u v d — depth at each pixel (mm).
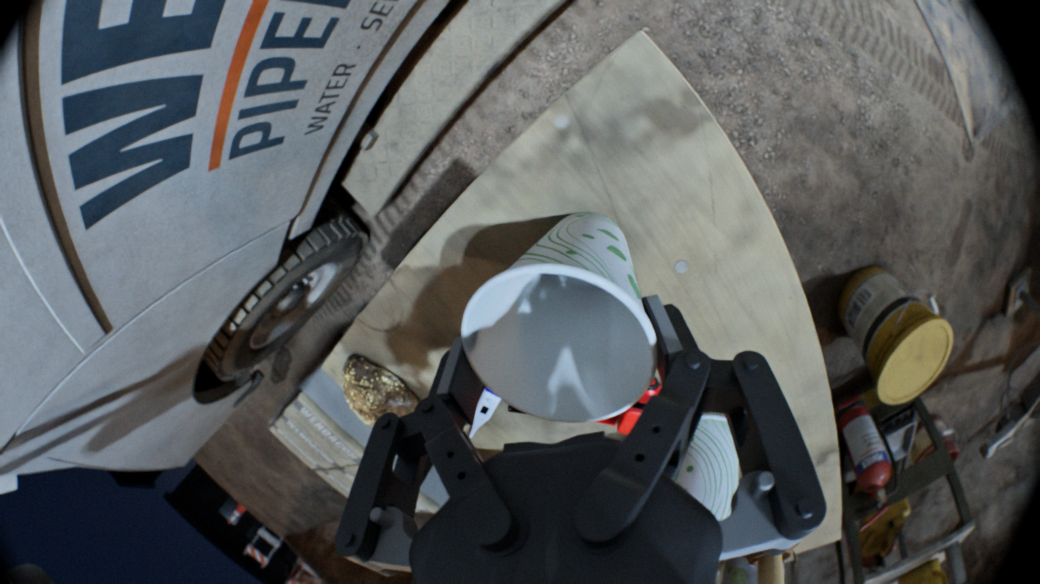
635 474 68
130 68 96
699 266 190
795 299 172
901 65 286
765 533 51
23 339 90
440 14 747
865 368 813
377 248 1345
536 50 748
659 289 209
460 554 71
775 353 197
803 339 182
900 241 554
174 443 751
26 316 90
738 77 594
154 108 146
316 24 230
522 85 821
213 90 194
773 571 104
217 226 368
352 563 2548
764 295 181
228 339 731
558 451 88
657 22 595
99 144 111
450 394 125
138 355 349
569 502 74
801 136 596
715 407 93
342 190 1239
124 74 94
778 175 687
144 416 462
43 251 94
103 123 104
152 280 294
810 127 569
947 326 329
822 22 377
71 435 208
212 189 304
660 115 151
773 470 56
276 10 175
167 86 142
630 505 61
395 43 373
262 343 1090
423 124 589
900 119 381
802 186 666
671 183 170
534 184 201
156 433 569
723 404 90
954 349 522
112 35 60
